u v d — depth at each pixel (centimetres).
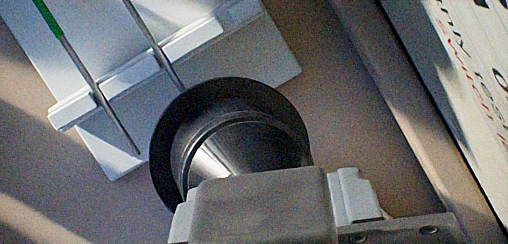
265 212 18.8
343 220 24.1
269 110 34.9
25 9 38.4
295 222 18.1
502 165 25.8
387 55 34.5
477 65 19.0
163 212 41.2
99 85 36.7
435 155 35.3
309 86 39.8
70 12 38.4
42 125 40.3
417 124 35.1
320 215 18.3
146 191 41.0
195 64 38.9
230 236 18.0
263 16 38.4
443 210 41.0
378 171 40.7
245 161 28.6
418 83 34.8
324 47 39.5
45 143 40.5
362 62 39.6
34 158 40.7
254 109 32.0
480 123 25.4
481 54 17.8
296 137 31.1
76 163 40.7
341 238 21.6
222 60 38.8
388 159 40.5
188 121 33.6
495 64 16.9
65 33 38.6
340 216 24.3
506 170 25.5
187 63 38.9
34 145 40.5
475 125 26.7
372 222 22.2
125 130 37.2
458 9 17.5
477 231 36.0
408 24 29.2
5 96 40.1
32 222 41.3
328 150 40.5
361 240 21.4
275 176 20.5
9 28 38.7
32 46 38.8
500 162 25.8
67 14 38.4
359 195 25.2
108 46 38.7
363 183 26.0
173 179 34.7
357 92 39.9
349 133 40.3
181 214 25.7
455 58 21.7
